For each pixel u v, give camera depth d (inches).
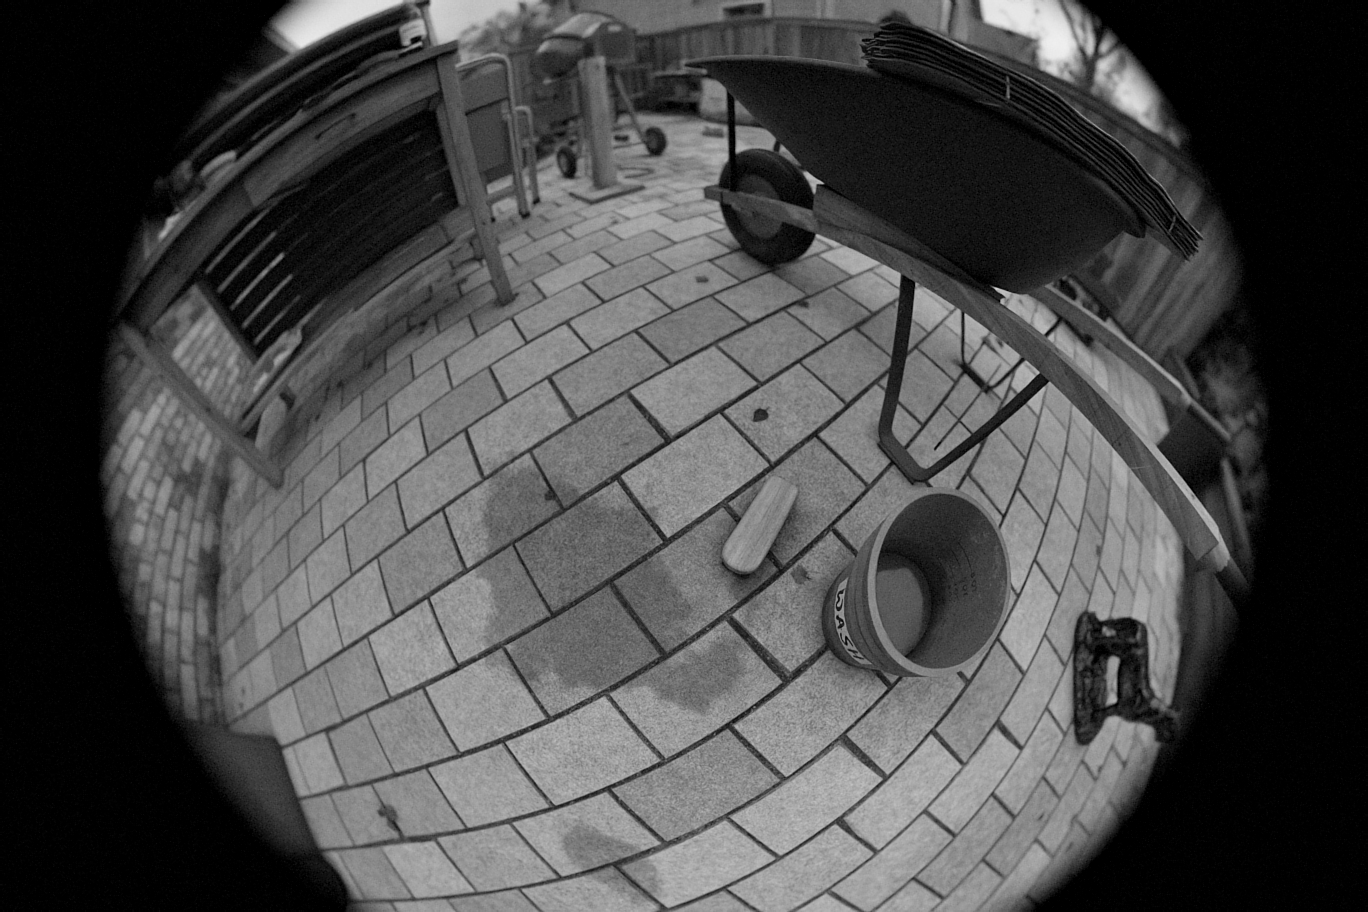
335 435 31.13
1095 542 19.82
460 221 36.99
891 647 12.14
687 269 42.77
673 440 29.73
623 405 31.56
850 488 26.74
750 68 14.43
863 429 29.69
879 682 18.41
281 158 8.21
